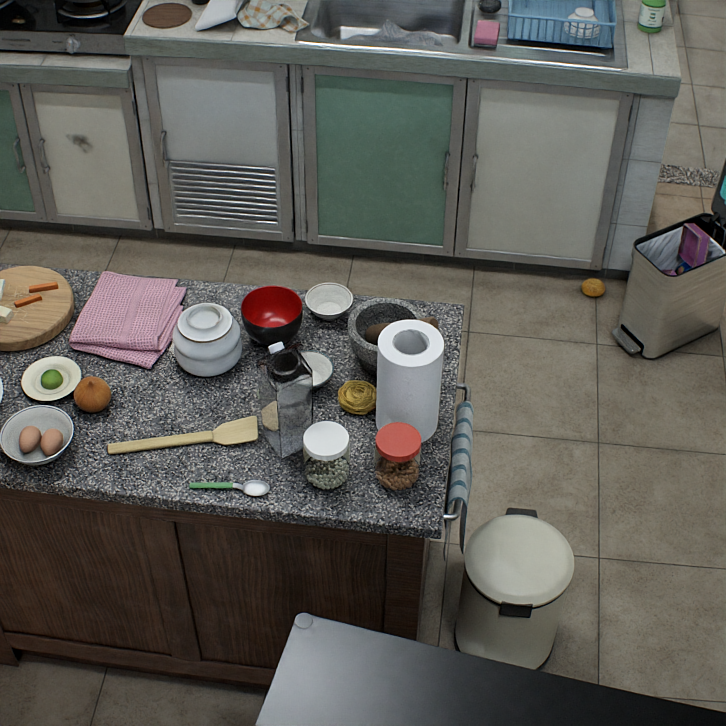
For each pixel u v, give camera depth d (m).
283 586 2.361
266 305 2.457
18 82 3.454
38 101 3.533
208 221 3.803
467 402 2.463
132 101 3.482
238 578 2.361
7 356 2.398
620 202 3.551
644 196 3.522
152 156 3.654
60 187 3.774
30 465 2.196
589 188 3.513
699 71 4.719
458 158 3.492
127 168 3.684
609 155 3.417
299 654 1.988
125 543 2.325
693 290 3.400
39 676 2.771
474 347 3.577
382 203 3.660
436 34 3.563
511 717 1.904
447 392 2.338
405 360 2.094
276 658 2.582
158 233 3.912
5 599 2.565
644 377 3.494
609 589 2.967
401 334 2.149
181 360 2.341
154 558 2.334
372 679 1.955
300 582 2.342
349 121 3.453
